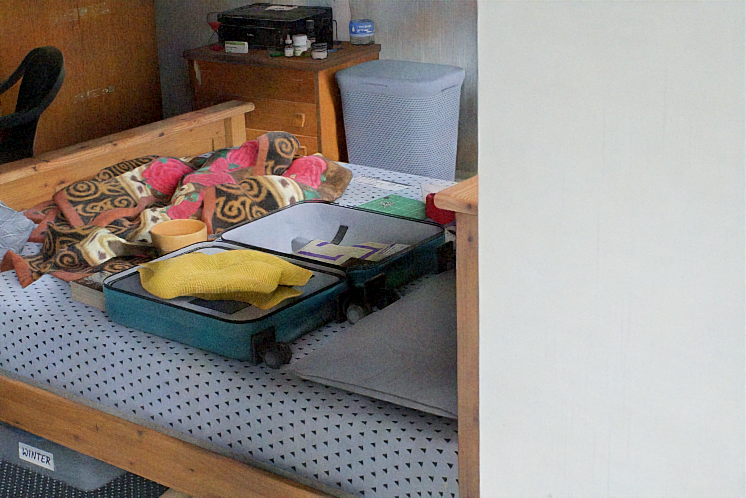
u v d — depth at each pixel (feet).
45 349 10.496
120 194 12.917
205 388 9.442
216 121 15.405
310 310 9.760
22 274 11.220
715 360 2.987
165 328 9.735
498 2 3.166
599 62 3.005
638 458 3.216
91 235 11.336
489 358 3.486
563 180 3.163
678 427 3.108
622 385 3.194
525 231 3.287
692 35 2.821
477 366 7.657
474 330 7.597
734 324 2.928
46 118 17.794
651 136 2.957
